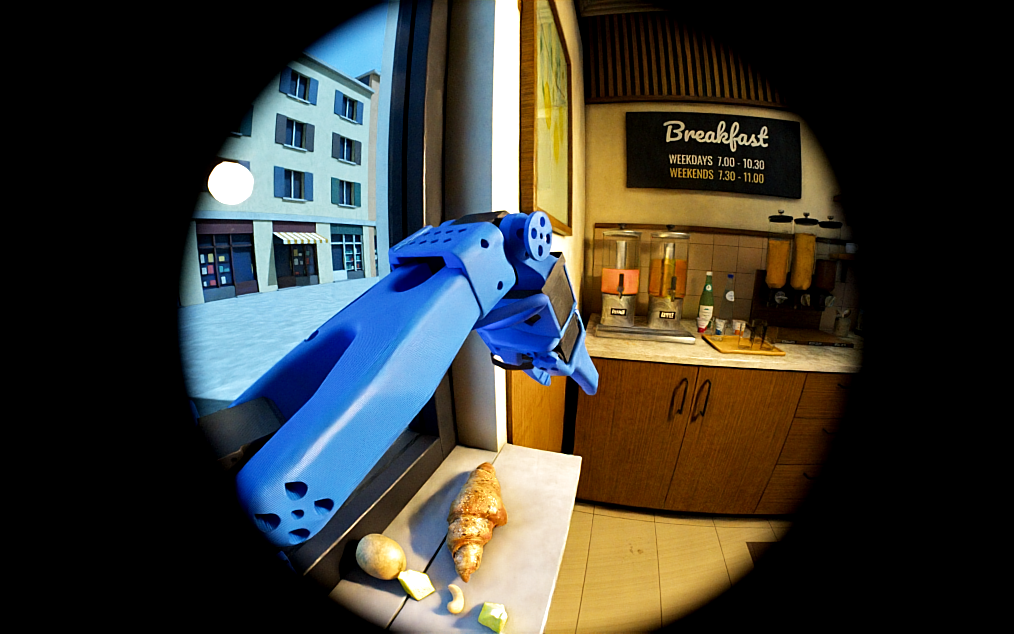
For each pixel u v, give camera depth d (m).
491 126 0.326
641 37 1.253
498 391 0.414
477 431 0.429
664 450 1.074
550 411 0.810
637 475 1.133
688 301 1.527
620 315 1.337
